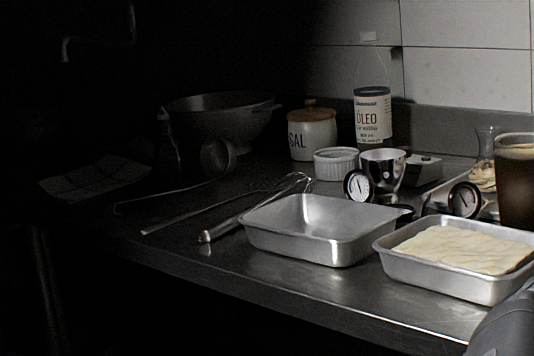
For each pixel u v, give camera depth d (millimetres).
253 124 1649
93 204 1420
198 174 1568
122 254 1233
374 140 1514
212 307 2305
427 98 1571
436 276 891
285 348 2108
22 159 2276
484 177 1253
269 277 1008
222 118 1610
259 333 2103
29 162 2353
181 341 2311
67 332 1755
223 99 1844
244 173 1542
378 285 950
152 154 1680
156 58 2186
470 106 1502
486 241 945
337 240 981
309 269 1023
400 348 854
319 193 1361
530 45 1376
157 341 2323
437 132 1549
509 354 497
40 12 2598
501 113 1432
